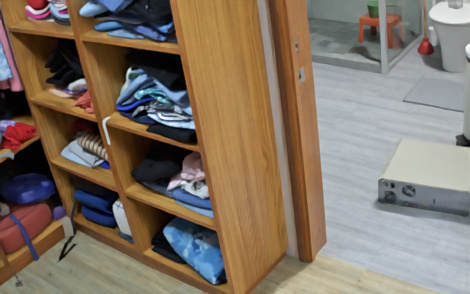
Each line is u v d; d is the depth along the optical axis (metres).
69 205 2.954
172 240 2.485
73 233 2.974
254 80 2.135
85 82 2.424
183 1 1.759
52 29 2.268
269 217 2.423
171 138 2.077
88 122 2.678
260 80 2.165
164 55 2.167
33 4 2.399
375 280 2.421
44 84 2.679
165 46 1.867
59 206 2.975
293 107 2.197
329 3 5.067
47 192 2.900
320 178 2.494
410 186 2.735
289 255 2.653
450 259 2.441
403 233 2.653
